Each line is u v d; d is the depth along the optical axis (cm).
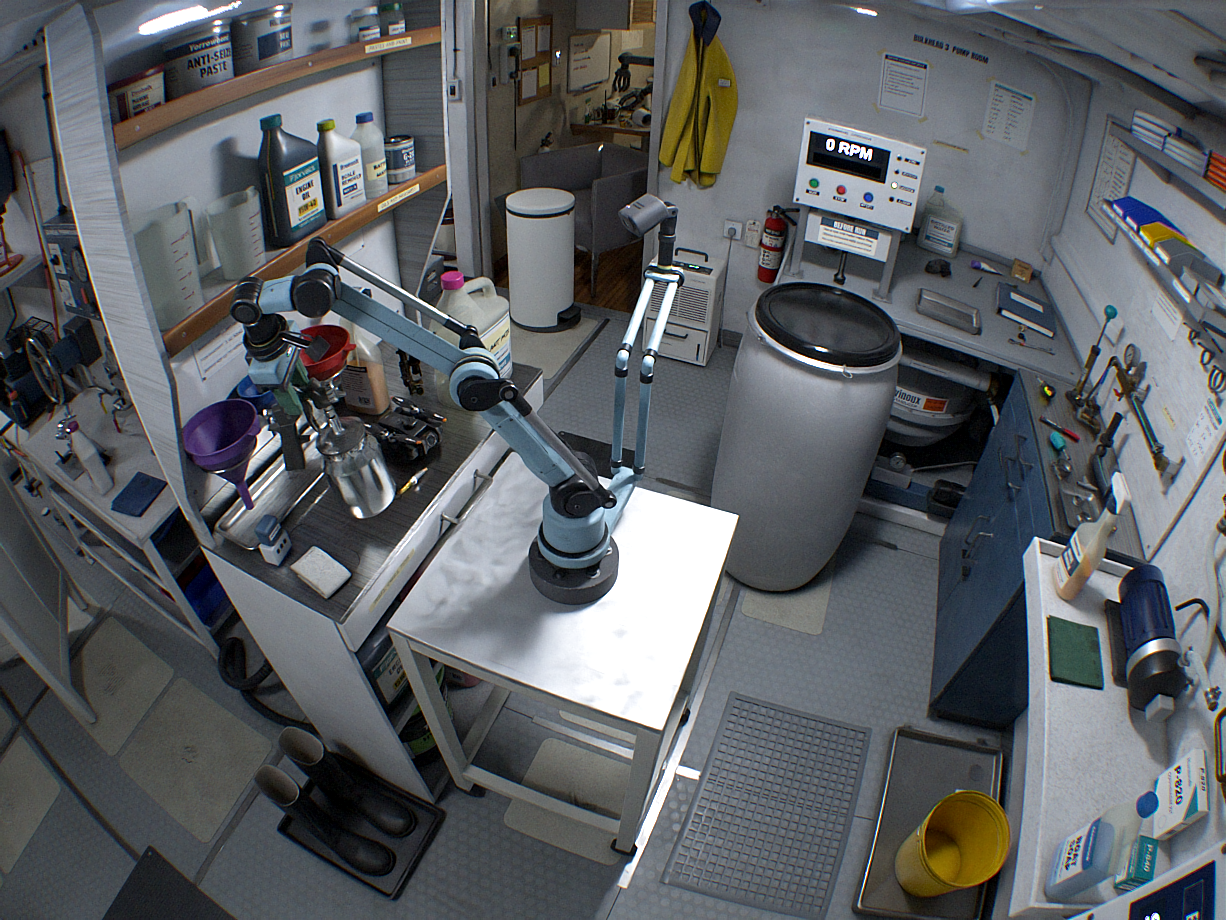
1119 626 102.4
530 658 104.2
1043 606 107.2
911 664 198.2
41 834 121.1
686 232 310.6
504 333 137.6
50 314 192.3
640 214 110.5
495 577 116.5
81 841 125.4
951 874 138.5
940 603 205.3
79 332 169.0
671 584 116.6
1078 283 188.2
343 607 99.2
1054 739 88.0
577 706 99.3
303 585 101.8
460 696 184.6
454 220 354.6
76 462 165.8
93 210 60.1
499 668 102.4
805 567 209.2
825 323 172.2
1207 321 80.0
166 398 78.5
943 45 202.0
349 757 164.0
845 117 243.5
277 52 73.7
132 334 72.7
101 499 154.6
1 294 209.2
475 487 133.6
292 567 102.9
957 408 231.0
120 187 56.8
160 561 153.5
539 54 352.5
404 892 139.8
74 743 151.3
